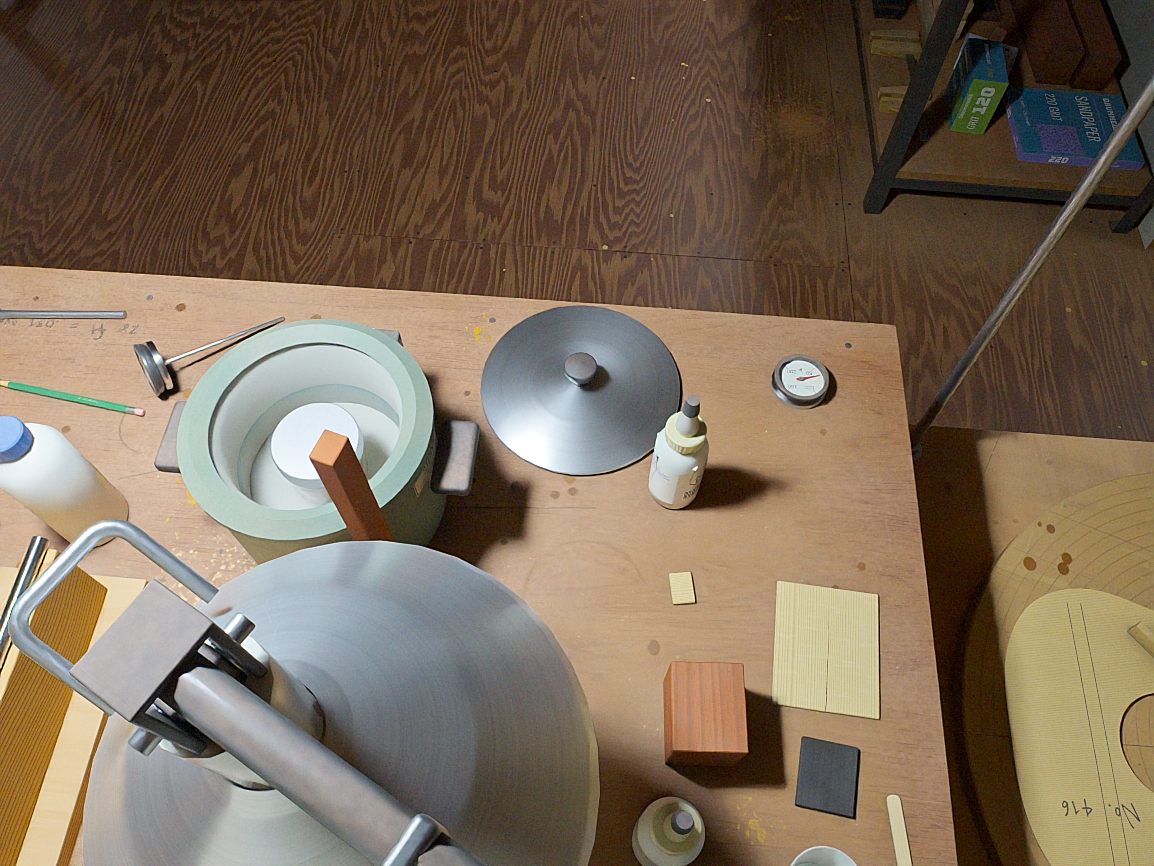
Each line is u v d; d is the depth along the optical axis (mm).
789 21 2491
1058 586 879
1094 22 2134
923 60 1755
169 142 2230
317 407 669
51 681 619
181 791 336
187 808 334
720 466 767
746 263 2044
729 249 2065
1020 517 942
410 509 647
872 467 768
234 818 325
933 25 1707
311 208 2119
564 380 794
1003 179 2000
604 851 615
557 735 421
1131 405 1863
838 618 697
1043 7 2160
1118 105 2092
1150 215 2069
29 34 2449
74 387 801
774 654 683
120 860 361
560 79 2356
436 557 482
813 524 740
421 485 644
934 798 633
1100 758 793
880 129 2072
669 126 2269
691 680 618
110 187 2151
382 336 665
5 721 570
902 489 757
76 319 840
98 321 839
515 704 405
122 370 811
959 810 796
